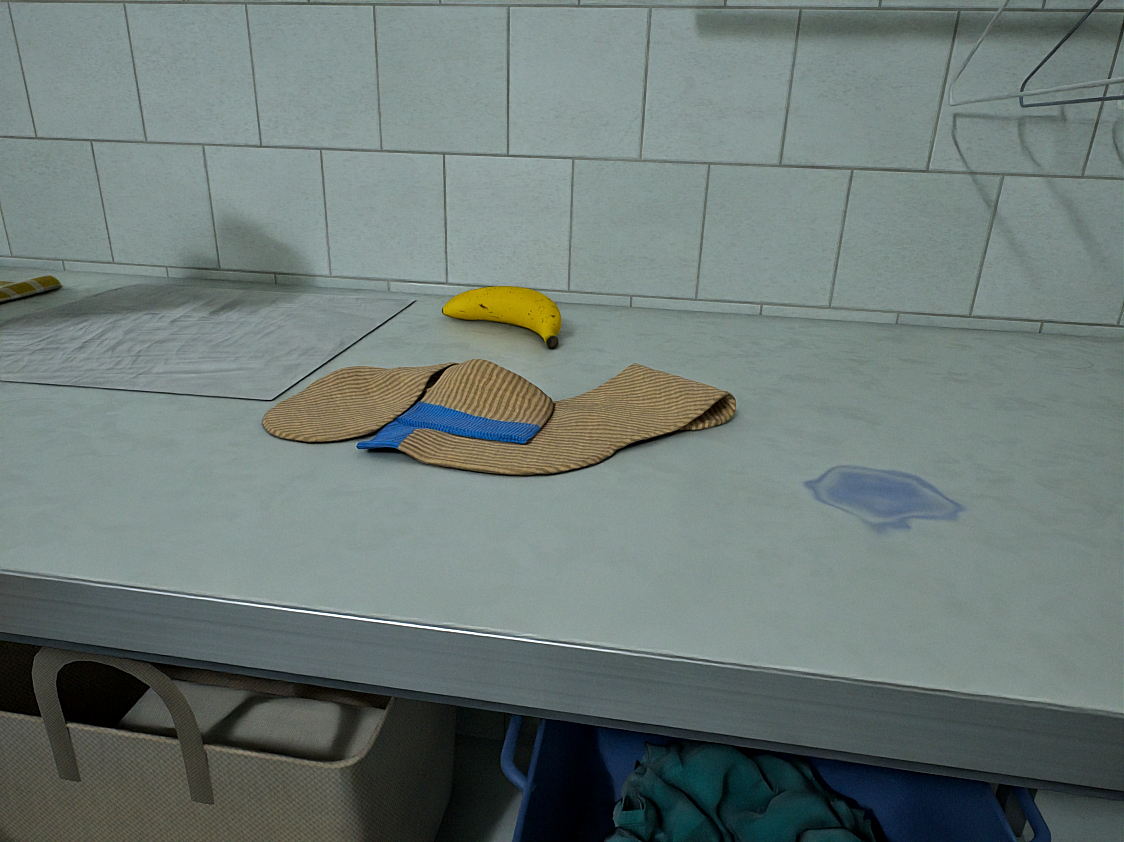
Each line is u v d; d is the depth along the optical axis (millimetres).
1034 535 399
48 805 747
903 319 853
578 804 1013
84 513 390
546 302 744
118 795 725
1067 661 302
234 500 408
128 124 918
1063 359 730
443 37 825
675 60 796
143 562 349
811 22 764
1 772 741
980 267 821
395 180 890
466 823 1007
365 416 518
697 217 850
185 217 950
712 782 835
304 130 886
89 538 367
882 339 782
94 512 391
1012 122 767
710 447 498
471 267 913
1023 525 409
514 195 874
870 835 829
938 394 617
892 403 592
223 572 343
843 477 459
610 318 833
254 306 828
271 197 922
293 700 978
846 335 793
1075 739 279
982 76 757
